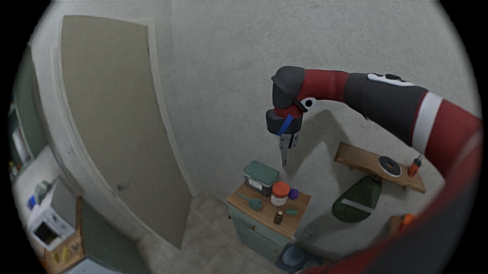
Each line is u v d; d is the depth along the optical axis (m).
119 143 0.574
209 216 1.427
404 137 0.100
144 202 0.729
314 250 0.934
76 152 0.473
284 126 0.349
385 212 0.414
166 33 0.802
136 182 0.690
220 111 0.898
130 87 0.645
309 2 0.300
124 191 0.564
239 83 0.699
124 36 0.461
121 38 0.443
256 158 0.883
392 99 0.110
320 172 0.624
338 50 0.347
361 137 0.427
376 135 0.377
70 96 0.217
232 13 0.501
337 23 0.291
